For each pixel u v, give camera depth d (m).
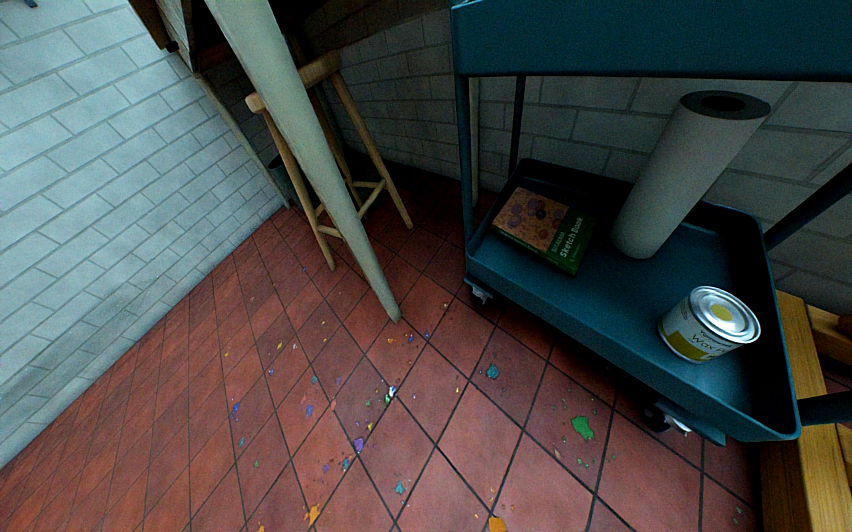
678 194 0.279
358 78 1.016
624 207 0.368
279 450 0.510
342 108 1.290
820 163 0.283
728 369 0.251
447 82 0.709
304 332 0.707
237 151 1.074
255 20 0.193
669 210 0.297
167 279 0.997
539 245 0.414
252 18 0.190
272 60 0.215
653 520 0.295
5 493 0.646
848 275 0.314
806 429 0.251
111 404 0.761
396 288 0.709
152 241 0.913
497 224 0.476
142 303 0.944
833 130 0.261
